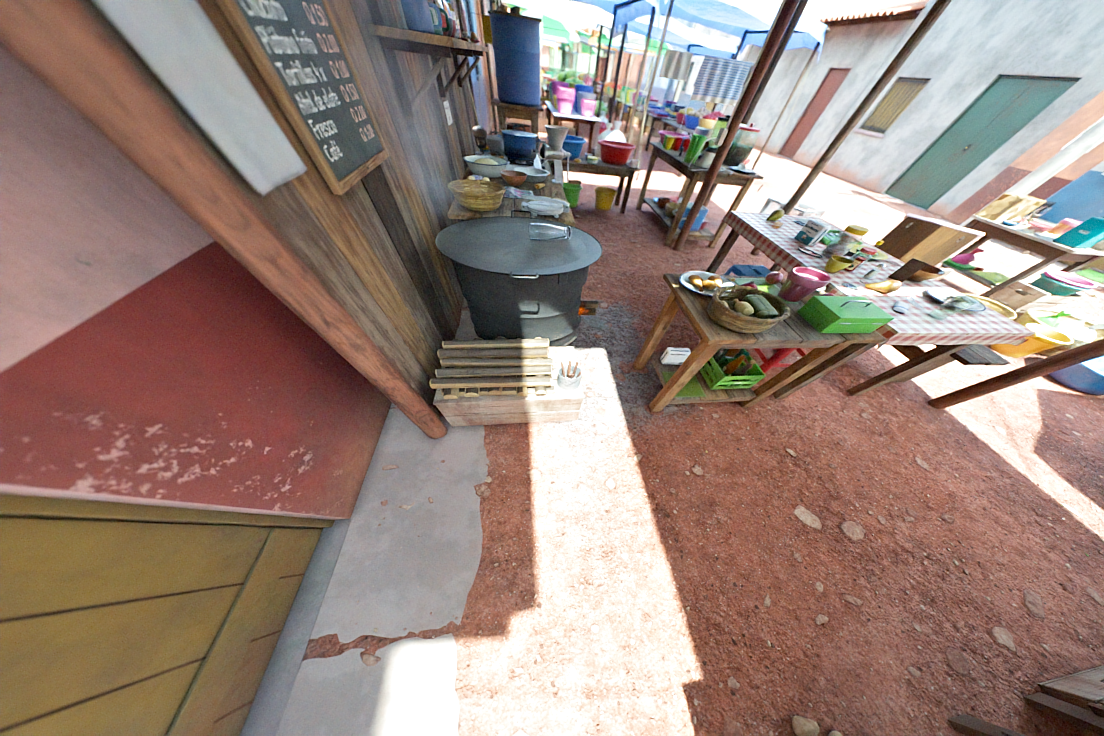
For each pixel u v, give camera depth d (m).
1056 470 1.591
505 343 1.275
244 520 0.738
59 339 0.434
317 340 0.959
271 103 0.528
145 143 0.341
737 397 1.508
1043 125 4.430
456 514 1.119
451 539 1.060
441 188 1.607
